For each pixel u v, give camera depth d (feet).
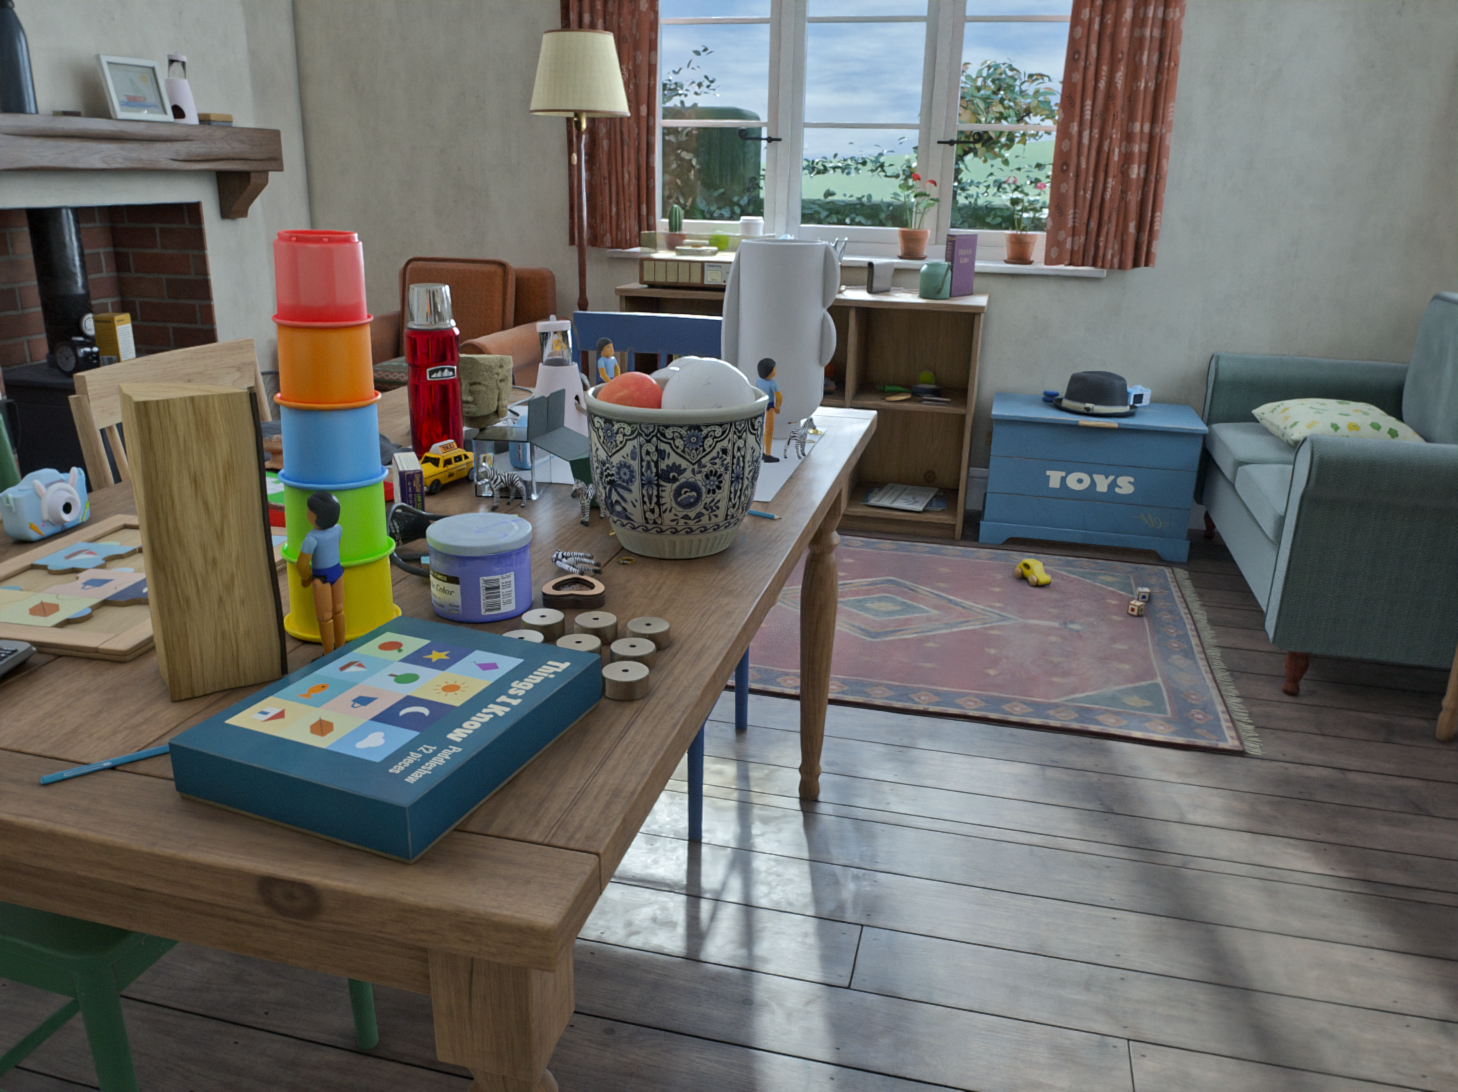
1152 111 11.500
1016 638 9.583
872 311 12.934
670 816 6.859
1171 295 12.181
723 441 3.726
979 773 7.431
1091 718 8.179
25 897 2.712
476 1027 2.352
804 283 5.414
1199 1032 5.171
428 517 4.132
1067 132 11.770
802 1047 5.046
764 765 7.478
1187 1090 4.832
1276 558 8.571
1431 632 8.116
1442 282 11.480
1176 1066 4.966
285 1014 5.164
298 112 13.969
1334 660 9.320
